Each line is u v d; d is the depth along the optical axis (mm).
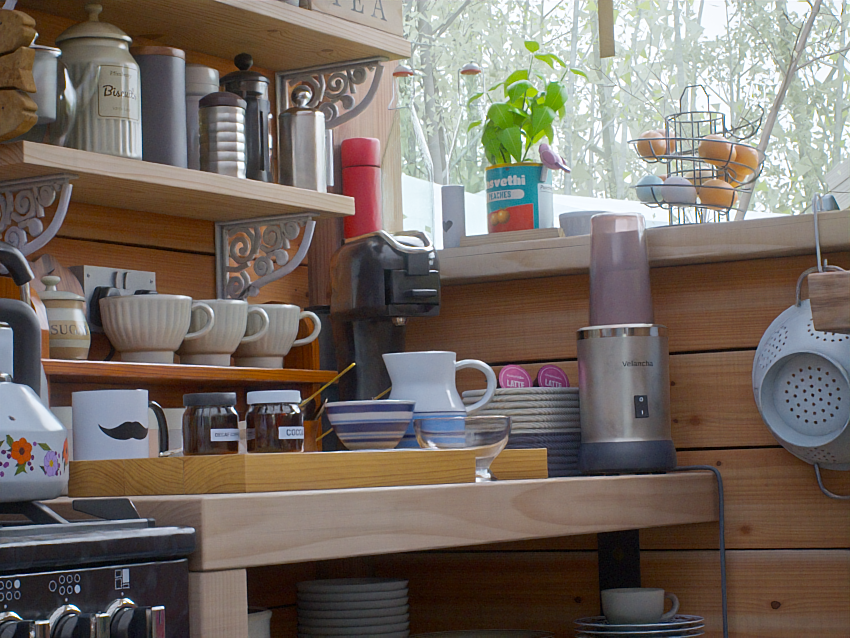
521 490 2365
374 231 2896
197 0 2618
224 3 2642
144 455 2322
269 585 3009
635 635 2744
